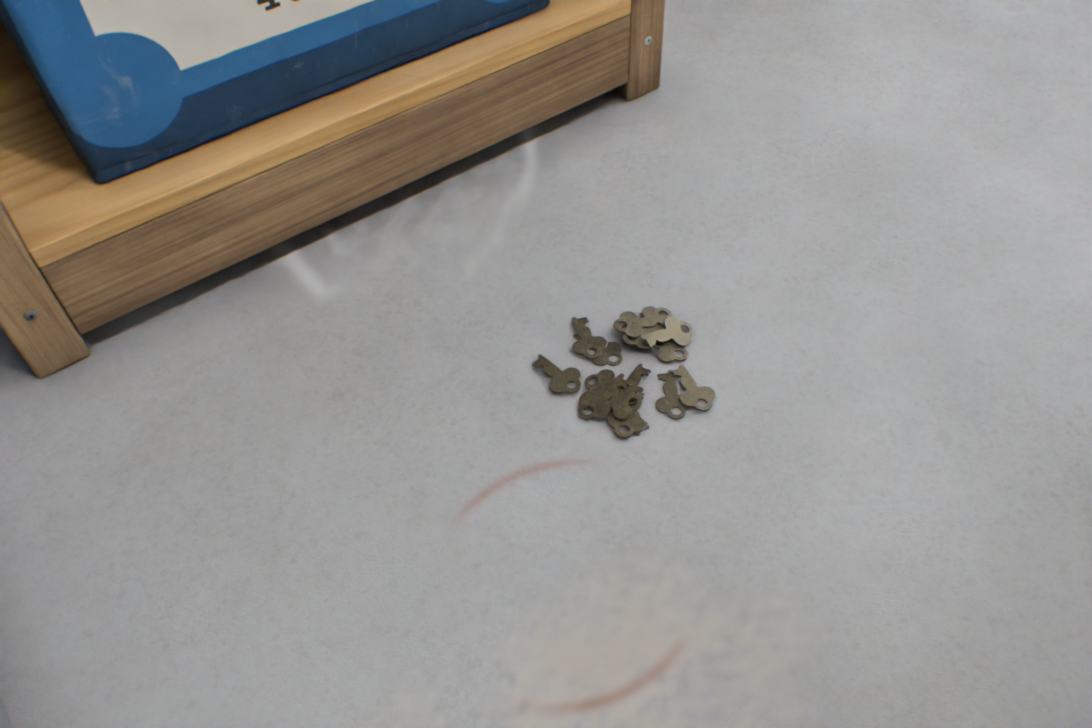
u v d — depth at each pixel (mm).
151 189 630
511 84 746
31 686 522
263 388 650
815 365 647
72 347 659
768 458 601
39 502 597
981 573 546
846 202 750
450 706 507
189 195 638
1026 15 910
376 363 661
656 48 819
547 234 738
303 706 510
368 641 532
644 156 794
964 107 823
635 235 734
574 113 835
